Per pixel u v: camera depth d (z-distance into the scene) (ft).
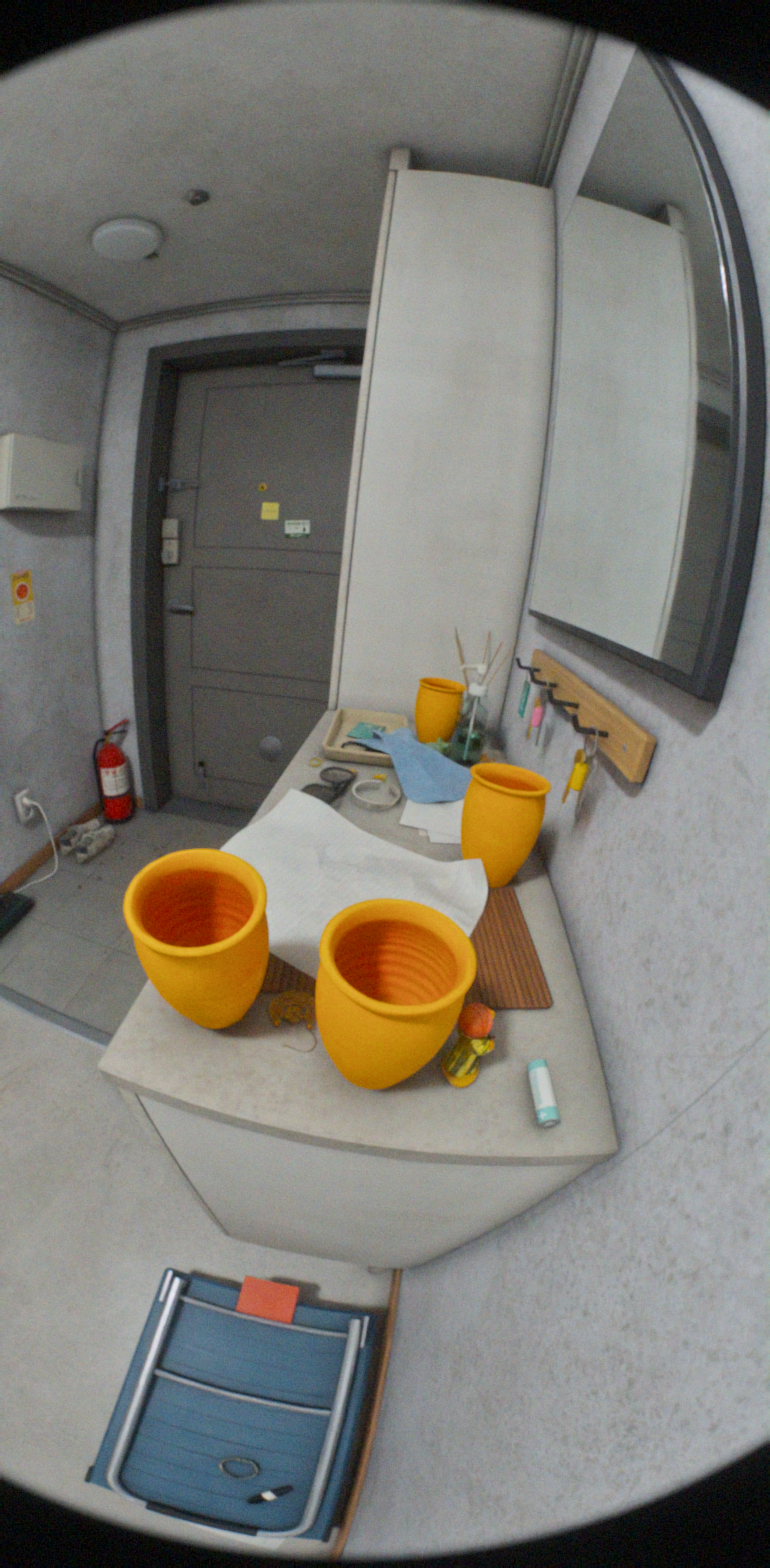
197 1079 0.829
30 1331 0.977
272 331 3.939
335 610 5.912
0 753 4.552
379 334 2.043
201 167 1.297
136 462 4.847
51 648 5.135
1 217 1.092
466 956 0.766
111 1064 0.814
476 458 2.331
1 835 4.701
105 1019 3.686
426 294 1.864
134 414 4.579
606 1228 0.599
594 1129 0.752
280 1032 0.975
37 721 5.136
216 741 7.001
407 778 2.191
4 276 1.953
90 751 6.413
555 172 1.070
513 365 2.016
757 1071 0.444
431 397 2.200
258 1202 1.185
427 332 1.998
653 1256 0.425
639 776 1.034
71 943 4.433
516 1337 0.599
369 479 2.485
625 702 1.212
